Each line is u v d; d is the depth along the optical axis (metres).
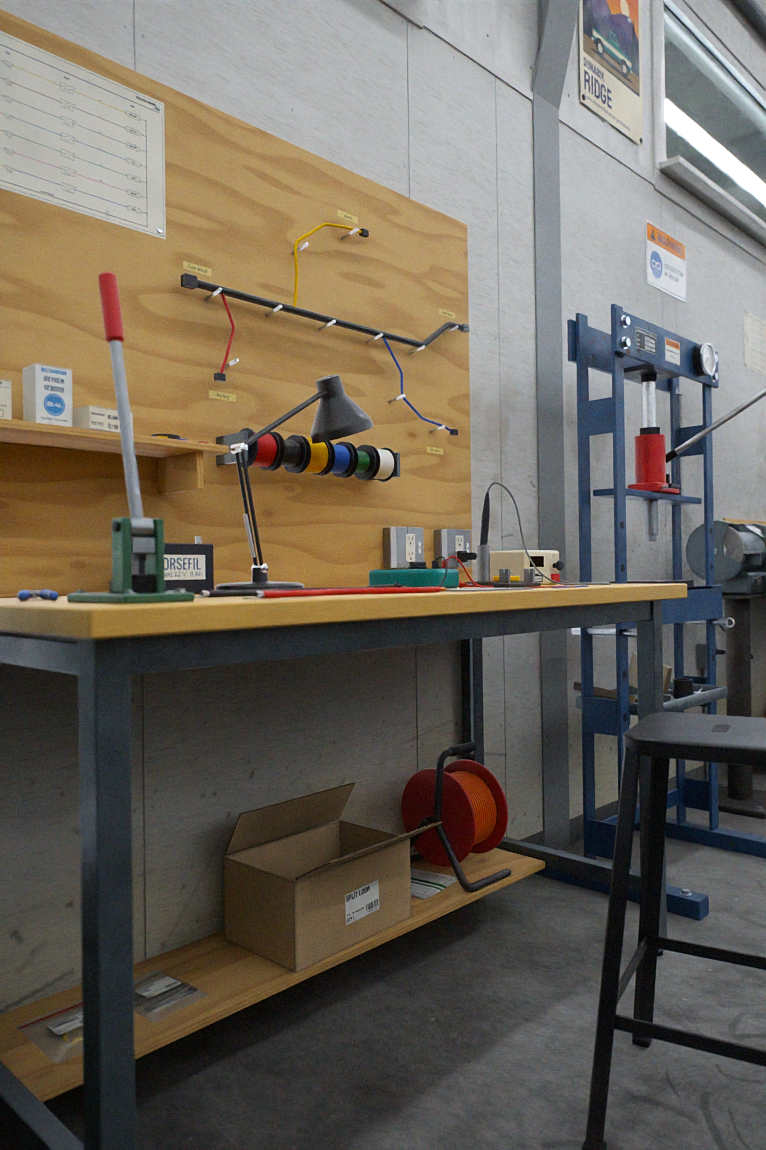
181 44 1.762
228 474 1.810
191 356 1.748
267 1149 1.331
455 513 2.362
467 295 2.415
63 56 1.558
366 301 2.120
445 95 2.384
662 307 3.343
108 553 1.608
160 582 1.104
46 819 1.533
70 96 1.566
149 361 1.677
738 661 3.222
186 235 1.743
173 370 1.716
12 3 1.510
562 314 2.810
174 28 1.750
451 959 1.977
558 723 2.744
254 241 1.869
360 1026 1.690
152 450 1.569
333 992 1.829
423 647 2.284
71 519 1.556
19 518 1.488
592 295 2.952
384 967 1.942
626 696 2.357
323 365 2.012
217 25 1.828
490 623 1.525
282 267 1.926
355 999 1.797
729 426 3.803
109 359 1.615
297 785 1.959
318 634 1.227
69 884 1.562
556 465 2.757
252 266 1.864
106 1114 0.975
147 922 1.677
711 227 3.679
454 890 1.990
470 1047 1.610
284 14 1.964
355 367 2.089
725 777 3.668
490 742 2.493
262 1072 1.538
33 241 1.513
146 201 1.677
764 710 4.059
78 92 1.577
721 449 3.735
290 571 1.930
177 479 1.636
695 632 3.516
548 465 2.723
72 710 1.571
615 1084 1.487
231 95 1.852
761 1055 1.208
